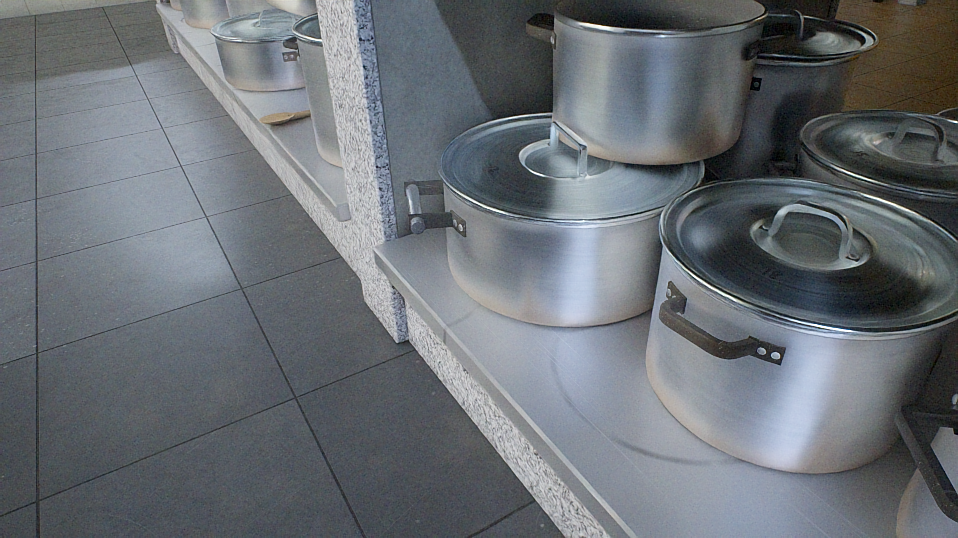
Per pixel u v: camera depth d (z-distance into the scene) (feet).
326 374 2.850
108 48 8.084
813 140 2.312
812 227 1.719
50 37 8.713
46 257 3.783
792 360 1.426
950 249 1.583
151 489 2.354
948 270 1.539
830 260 1.583
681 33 1.918
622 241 1.963
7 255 3.817
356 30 2.197
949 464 1.257
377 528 2.189
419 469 2.393
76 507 2.298
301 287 3.435
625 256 1.999
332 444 2.508
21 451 2.527
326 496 2.305
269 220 4.086
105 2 10.497
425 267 2.491
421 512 2.236
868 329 1.320
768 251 1.625
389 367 2.876
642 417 1.802
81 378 2.878
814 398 1.463
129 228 4.054
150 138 5.377
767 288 1.485
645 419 1.795
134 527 2.221
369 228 2.800
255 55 4.299
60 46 8.255
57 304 3.372
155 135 5.433
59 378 2.882
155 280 3.537
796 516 1.522
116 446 2.534
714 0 2.406
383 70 2.325
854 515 1.520
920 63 6.490
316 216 3.934
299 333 3.102
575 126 2.244
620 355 2.025
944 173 2.013
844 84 2.563
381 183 2.535
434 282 2.402
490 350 2.064
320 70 3.041
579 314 2.100
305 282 3.475
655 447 1.710
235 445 2.519
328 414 2.644
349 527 2.195
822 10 3.496
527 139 2.444
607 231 1.929
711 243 1.656
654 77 2.002
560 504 2.080
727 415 1.606
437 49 2.398
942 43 7.090
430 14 2.318
